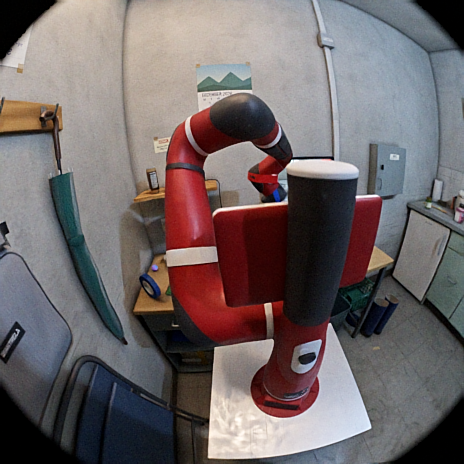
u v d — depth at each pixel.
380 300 1.062
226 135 0.363
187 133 0.377
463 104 0.646
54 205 0.378
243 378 0.480
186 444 0.568
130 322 0.707
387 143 1.112
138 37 0.665
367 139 1.087
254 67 0.851
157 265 1.070
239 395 0.425
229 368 0.518
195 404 0.841
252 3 0.648
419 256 1.249
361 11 0.634
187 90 0.864
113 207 0.745
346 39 0.774
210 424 0.335
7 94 0.133
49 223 0.353
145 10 0.576
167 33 0.690
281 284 0.271
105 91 0.612
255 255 0.247
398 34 0.692
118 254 0.741
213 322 0.313
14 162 0.218
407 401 0.507
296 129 1.022
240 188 1.119
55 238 0.373
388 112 1.014
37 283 0.150
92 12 0.289
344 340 1.157
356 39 0.768
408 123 1.057
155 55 0.743
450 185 1.132
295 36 0.773
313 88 0.927
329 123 1.024
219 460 0.479
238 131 0.350
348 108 0.991
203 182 0.418
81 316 0.413
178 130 0.387
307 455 0.448
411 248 1.354
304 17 0.705
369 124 1.044
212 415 0.363
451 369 0.479
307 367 0.284
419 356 0.761
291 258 0.226
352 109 0.995
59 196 0.362
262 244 0.242
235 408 0.384
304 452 0.472
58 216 0.383
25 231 0.262
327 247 0.189
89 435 0.166
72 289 0.408
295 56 0.835
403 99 0.970
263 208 0.228
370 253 0.271
